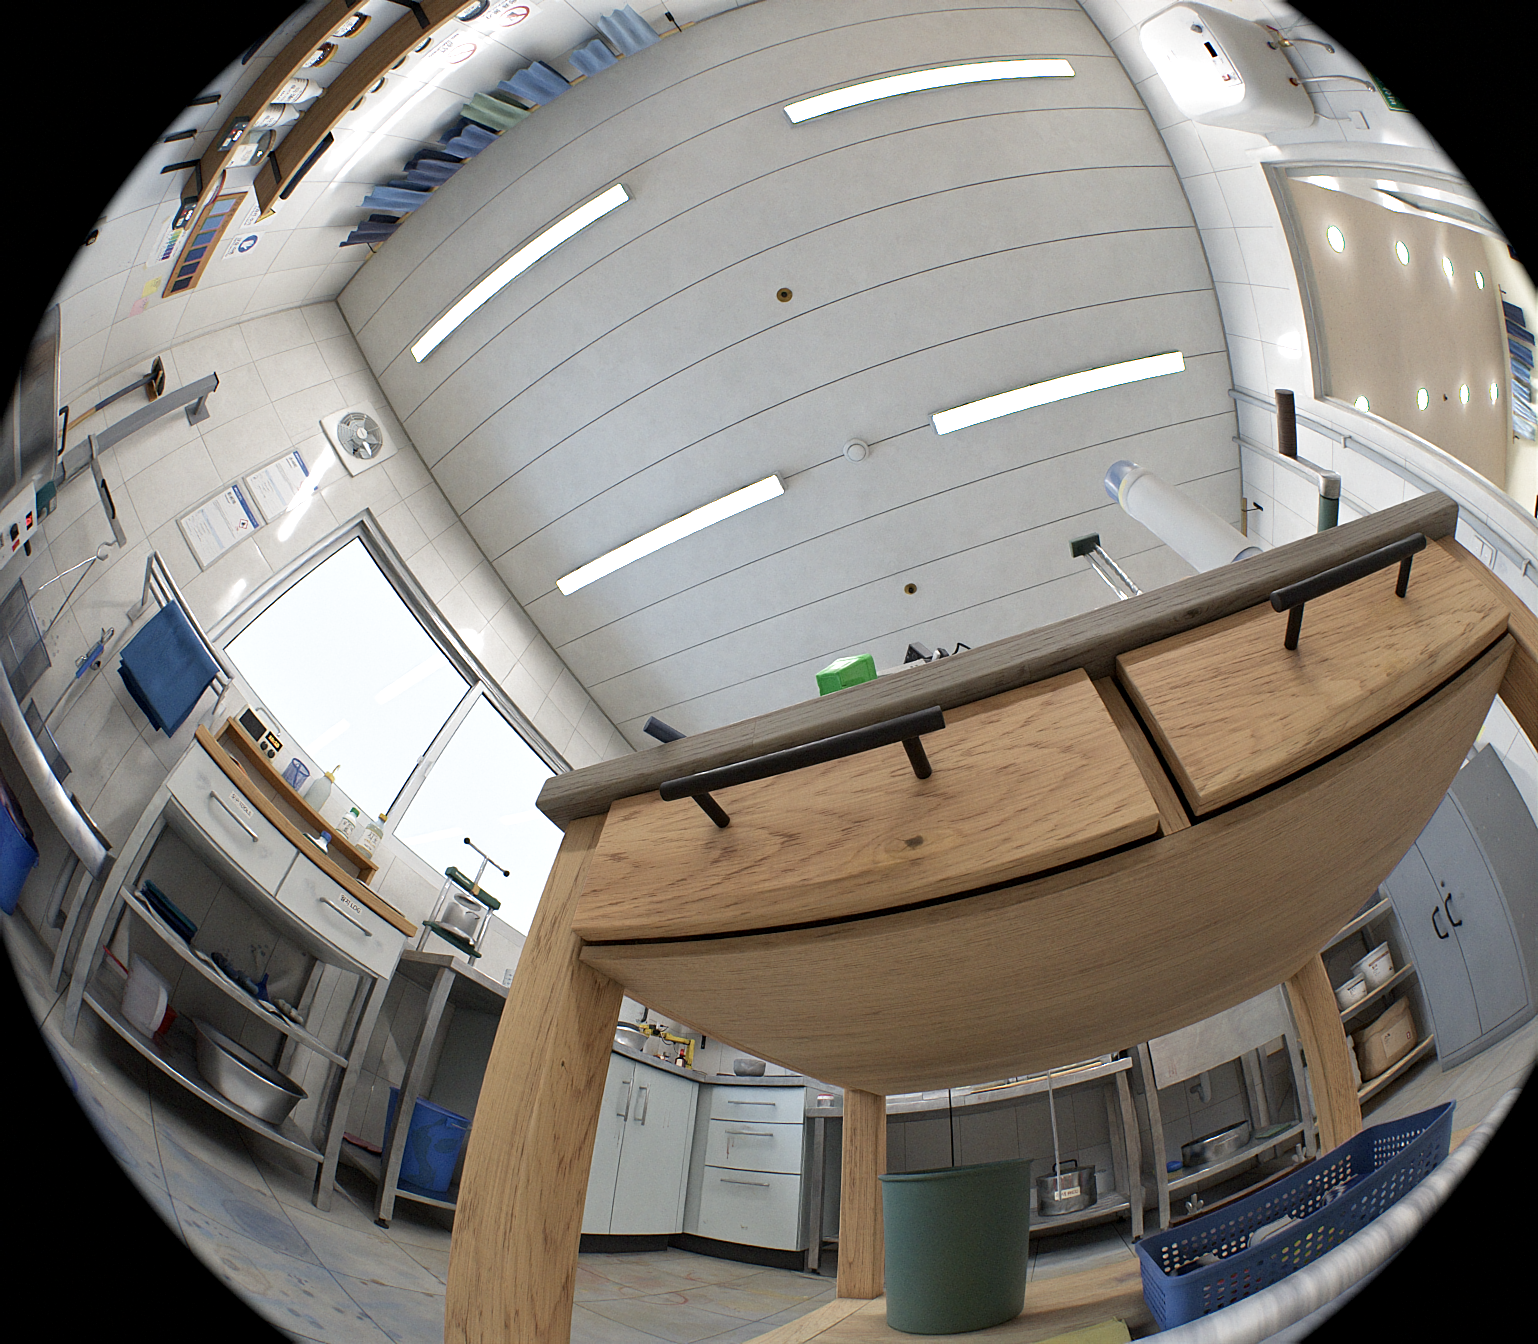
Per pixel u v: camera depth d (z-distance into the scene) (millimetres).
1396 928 946
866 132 1157
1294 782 179
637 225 1418
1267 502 1677
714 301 1631
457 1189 753
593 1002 293
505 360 1738
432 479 2057
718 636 2591
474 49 449
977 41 778
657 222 1415
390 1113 744
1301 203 791
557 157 1176
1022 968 276
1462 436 1051
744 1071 1761
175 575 776
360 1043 681
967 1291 258
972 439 1924
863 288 1580
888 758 305
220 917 719
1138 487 633
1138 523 2060
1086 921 235
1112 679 297
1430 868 640
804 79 1003
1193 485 1897
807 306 1638
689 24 730
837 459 2022
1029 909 223
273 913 739
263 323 999
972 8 641
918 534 2206
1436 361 876
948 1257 305
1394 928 961
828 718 337
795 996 307
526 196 1275
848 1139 621
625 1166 1154
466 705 2055
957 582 2338
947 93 994
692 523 2159
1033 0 520
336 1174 523
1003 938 244
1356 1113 207
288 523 1266
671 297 1617
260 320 977
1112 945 262
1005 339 1649
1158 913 237
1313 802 176
